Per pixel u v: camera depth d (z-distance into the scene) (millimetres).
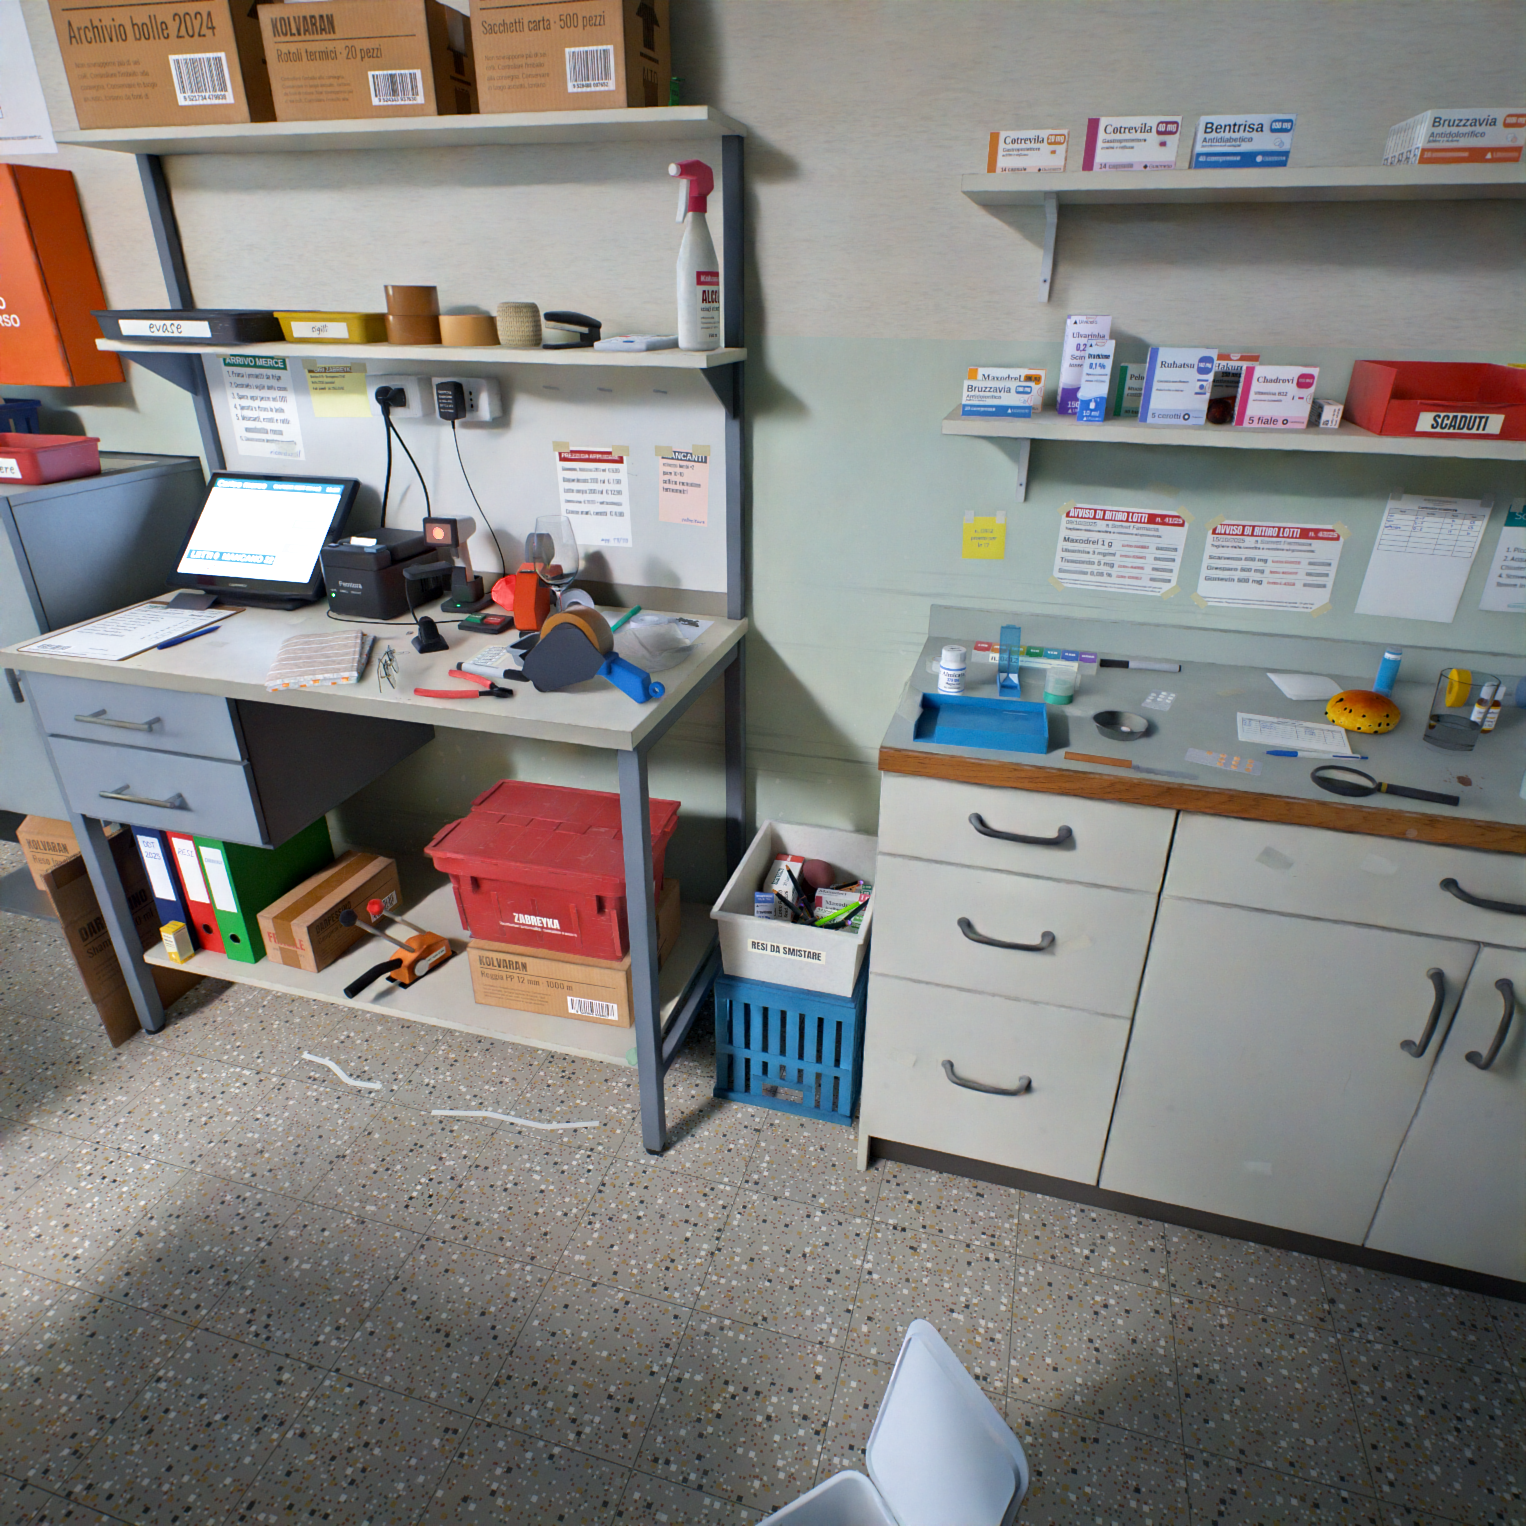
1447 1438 1426
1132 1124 1608
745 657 2004
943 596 1854
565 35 1467
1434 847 1288
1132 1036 1537
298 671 1633
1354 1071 1456
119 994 2129
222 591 1994
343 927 2102
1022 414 1502
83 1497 1343
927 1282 1644
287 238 1915
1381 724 1452
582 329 1720
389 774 2421
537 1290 1625
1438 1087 1430
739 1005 1902
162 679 1680
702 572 1953
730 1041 2052
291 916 2028
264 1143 1899
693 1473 1376
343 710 1599
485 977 1931
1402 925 1343
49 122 1947
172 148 1812
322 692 1598
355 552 1888
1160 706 1565
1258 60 1404
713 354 1597
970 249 1602
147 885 2177
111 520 2003
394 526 2104
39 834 2349
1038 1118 1656
